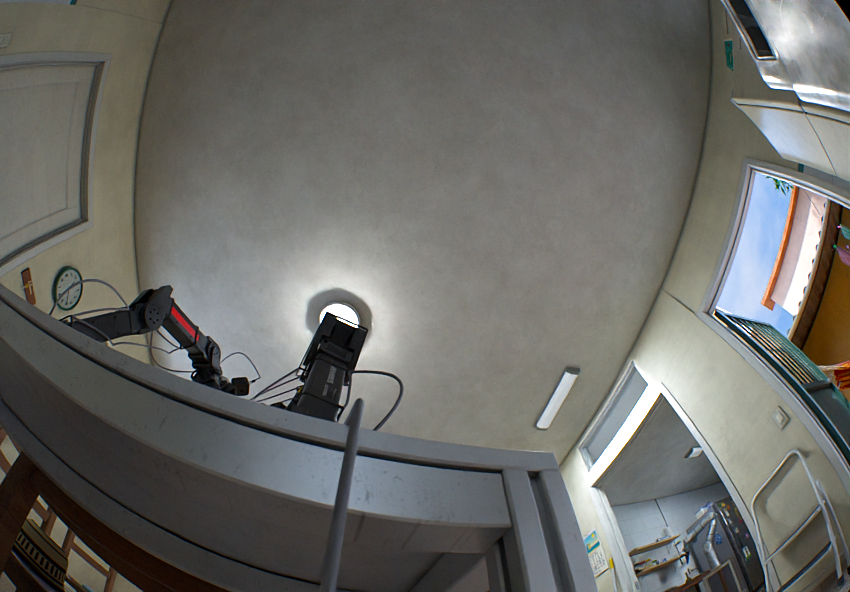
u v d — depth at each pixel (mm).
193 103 1613
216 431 146
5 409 205
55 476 207
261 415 164
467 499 150
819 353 1850
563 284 2161
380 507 137
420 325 2296
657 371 2033
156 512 236
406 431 2726
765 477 816
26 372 112
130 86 1327
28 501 186
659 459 3118
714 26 1093
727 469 1126
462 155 1827
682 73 1428
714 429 1344
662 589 2143
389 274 2143
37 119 667
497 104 1687
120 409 129
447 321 2282
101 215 1535
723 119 1372
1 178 543
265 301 2225
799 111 416
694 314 1758
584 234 2010
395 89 1660
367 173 1875
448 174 1877
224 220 1975
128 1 798
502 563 136
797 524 428
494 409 2623
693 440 3033
